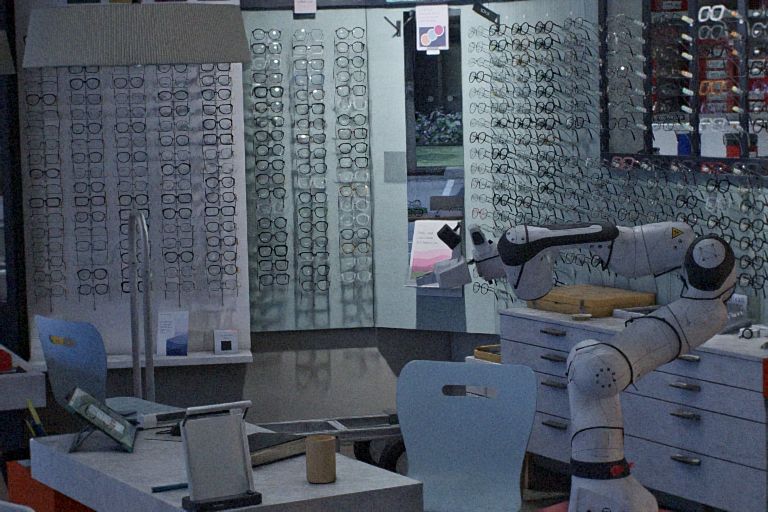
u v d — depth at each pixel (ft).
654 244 13.596
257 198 28.273
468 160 27.661
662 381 21.829
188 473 13.932
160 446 16.409
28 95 27.283
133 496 14.818
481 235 13.981
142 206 28.048
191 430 14.026
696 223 23.126
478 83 27.453
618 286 24.890
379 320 28.758
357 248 28.244
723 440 20.913
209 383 28.736
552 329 23.750
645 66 23.916
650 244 13.600
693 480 21.438
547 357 23.732
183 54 15.823
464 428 17.682
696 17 23.001
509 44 26.122
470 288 27.842
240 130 28.126
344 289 28.713
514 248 13.551
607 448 13.378
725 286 13.441
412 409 17.833
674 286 23.827
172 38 15.797
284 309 28.627
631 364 13.218
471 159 27.632
